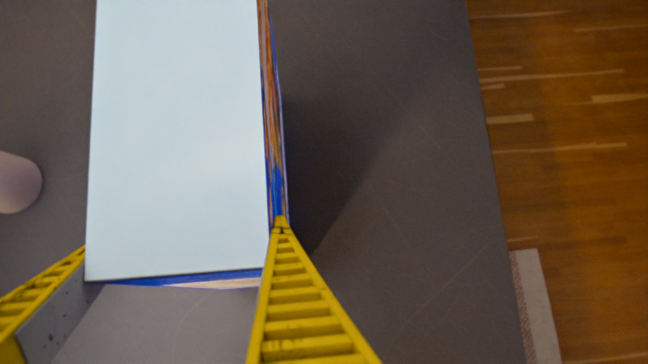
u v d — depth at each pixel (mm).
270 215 200
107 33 201
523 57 1501
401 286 480
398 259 487
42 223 485
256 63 199
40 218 487
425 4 566
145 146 188
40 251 478
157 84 195
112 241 178
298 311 131
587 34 1530
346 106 529
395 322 471
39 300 151
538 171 1404
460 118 530
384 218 498
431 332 469
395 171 511
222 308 469
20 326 139
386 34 554
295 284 147
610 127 1448
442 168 514
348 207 499
